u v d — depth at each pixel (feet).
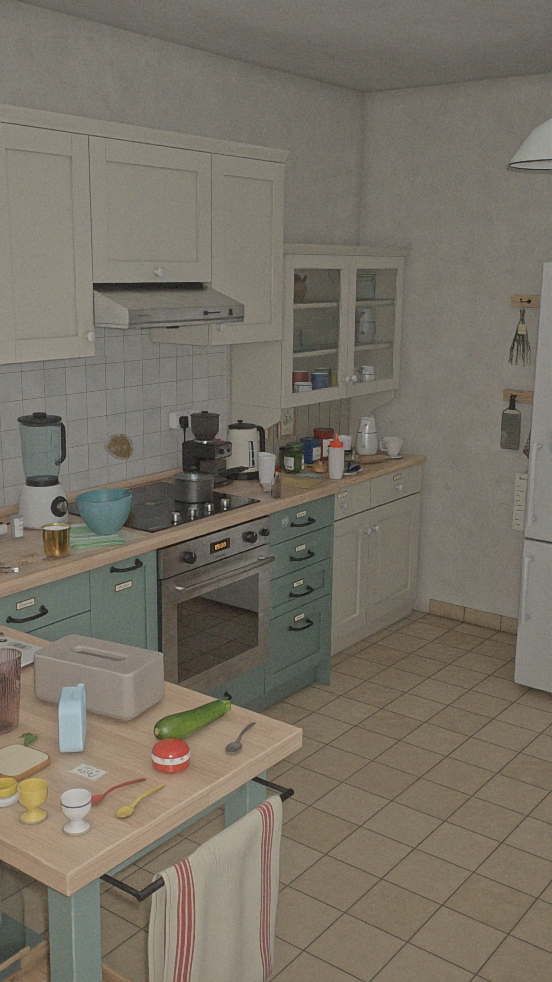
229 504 12.095
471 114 15.280
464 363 16.035
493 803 11.185
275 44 12.769
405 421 16.867
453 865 10.030
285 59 13.695
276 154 12.939
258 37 12.387
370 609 15.889
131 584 10.703
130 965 8.572
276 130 14.647
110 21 11.680
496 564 16.296
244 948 5.849
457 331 16.015
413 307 16.416
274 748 6.162
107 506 10.462
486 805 11.141
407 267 16.360
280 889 9.611
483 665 15.009
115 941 8.868
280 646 13.160
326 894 9.545
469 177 15.464
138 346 12.977
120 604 10.620
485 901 9.479
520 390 15.503
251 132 14.209
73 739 5.975
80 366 12.234
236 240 12.653
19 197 9.934
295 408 15.798
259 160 12.753
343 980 8.423
